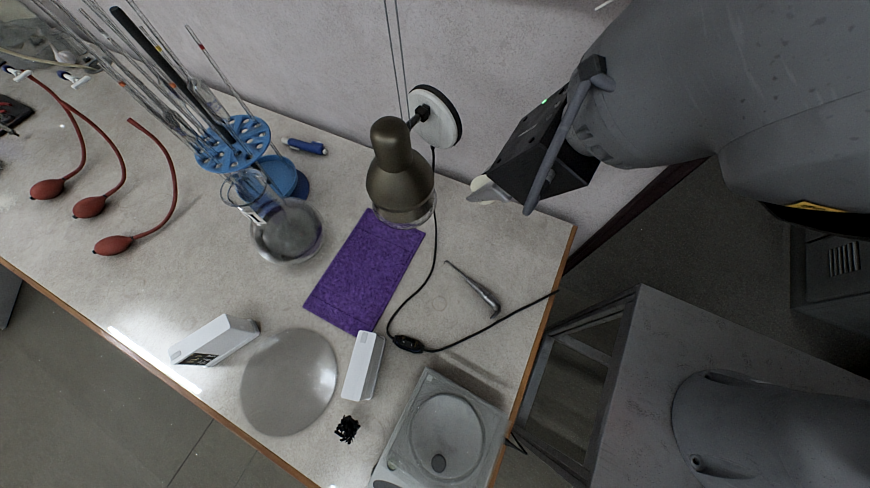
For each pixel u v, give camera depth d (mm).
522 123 322
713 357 618
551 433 1223
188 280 726
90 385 1399
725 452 488
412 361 620
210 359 616
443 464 432
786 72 103
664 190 558
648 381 605
